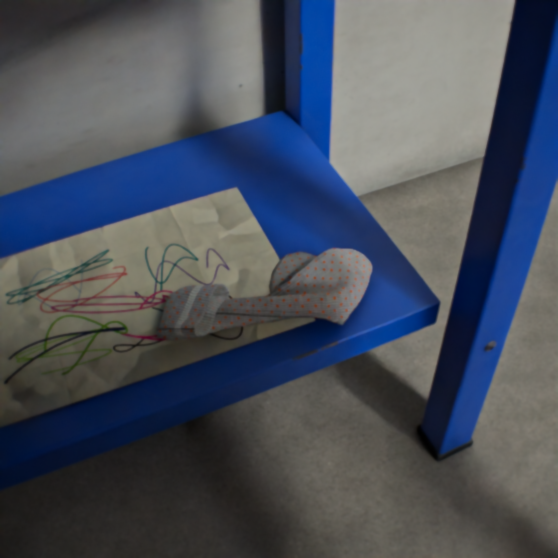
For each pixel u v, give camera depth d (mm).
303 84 775
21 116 725
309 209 722
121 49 725
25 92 709
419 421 794
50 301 645
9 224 713
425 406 807
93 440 561
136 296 648
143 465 761
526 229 528
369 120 945
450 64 936
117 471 756
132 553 695
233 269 669
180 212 719
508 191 498
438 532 708
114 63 733
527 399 810
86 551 695
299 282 630
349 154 972
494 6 897
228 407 809
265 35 789
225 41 773
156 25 724
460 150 1063
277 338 618
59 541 702
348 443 778
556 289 918
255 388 608
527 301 905
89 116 763
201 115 827
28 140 748
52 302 644
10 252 687
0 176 762
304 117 808
